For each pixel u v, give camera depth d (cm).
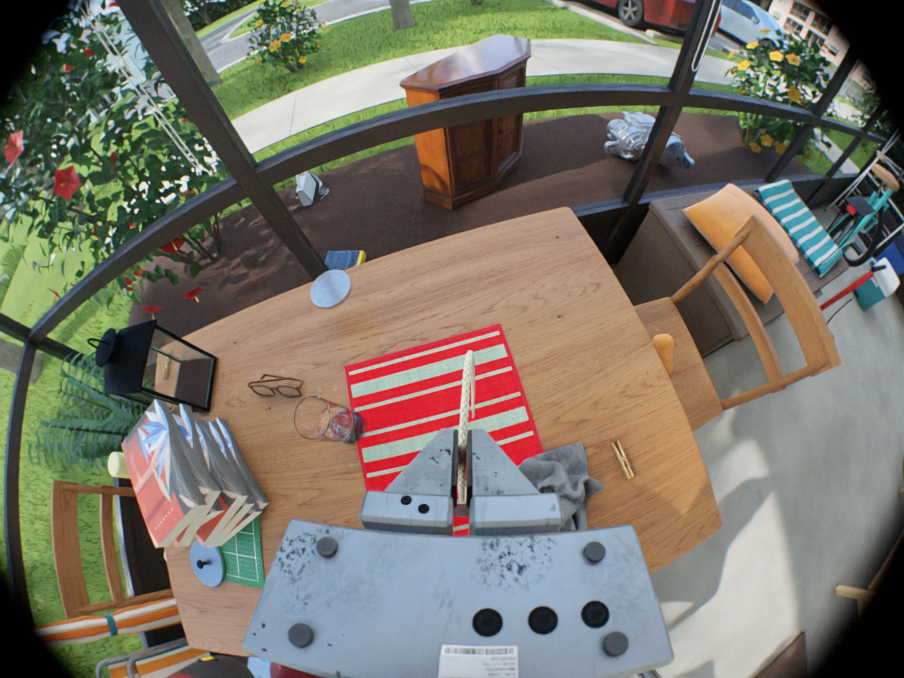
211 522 39.4
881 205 74.2
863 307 109.4
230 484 41.9
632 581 5.7
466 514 44.8
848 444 84.8
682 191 105.9
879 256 109.9
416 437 53.1
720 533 89.6
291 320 65.6
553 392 53.8
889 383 86.2
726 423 107.9
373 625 5.3
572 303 60.1
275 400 58.6
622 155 171.4
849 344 105.6
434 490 9.8
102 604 38.5
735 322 70.7
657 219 92.3
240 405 59.0
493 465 10.7
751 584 75.2
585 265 63.2
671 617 79.3
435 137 129.6
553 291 61.5
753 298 72.6
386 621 5.4
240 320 67.5
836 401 96.3
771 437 100.2
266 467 53.3
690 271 84.9
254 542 47.3
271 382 60.3
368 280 67.2
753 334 59.9
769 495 90.0
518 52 113.6
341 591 6.0
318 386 58.9
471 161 147.5
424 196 173.1
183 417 44.6
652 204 90.8
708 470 101.8
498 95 57.7
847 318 112.1
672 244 89.4
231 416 58.2
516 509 8.6
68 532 40.8
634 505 44.1
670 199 90.5
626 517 43.6
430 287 64.8
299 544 7.1
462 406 12.4
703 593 80.3
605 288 60.6
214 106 40.2
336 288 56.2
